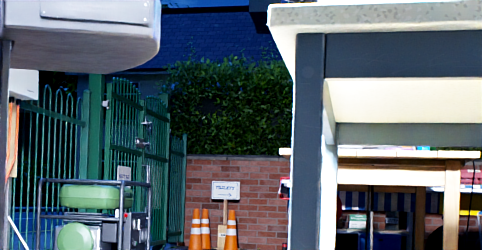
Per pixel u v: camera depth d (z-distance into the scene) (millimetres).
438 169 3161
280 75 10464
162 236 8539
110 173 6660
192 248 9048
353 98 1617
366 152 3120
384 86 1444
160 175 8486
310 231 1015
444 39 980
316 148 1014
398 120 1984
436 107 1710
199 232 9067
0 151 1534
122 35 1453
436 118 1912
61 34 1458
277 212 9888
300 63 1021
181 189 10086
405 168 3196
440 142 2005
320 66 1014
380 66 1000
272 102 10264
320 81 1014
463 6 940
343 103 1699
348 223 9645
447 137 2001
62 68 1840
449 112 1788
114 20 1446
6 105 1535
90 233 4593
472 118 1886
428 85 1415
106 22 1445
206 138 10545
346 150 3138
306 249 1016
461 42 974
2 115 1534
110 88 6544
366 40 1006
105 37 1471
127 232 4798
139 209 7553
